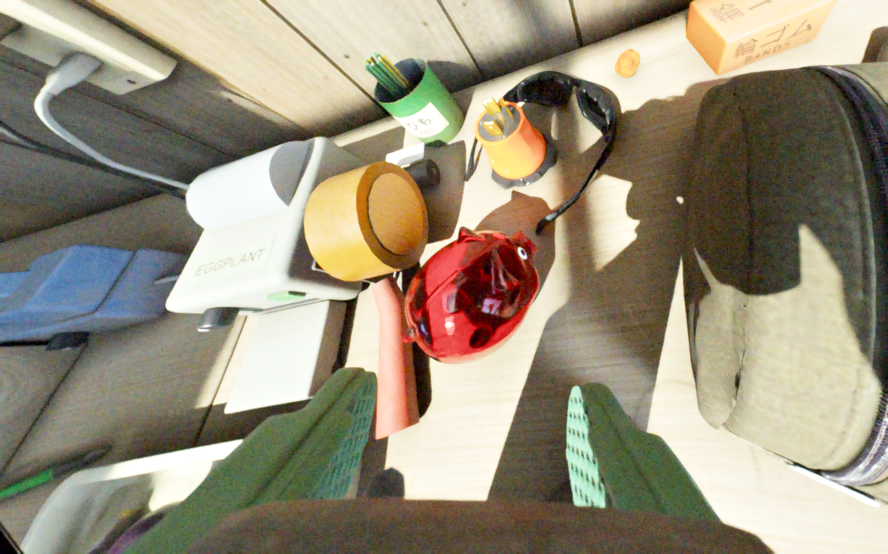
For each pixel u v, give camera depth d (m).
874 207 0.122
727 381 0.158
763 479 0.190
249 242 0.295
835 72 0.164
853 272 0.119
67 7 0.323
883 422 0.121
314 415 0.070
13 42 0.328
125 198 0.621
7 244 0.682
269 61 0.398
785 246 0.130
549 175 0.335
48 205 0.616
